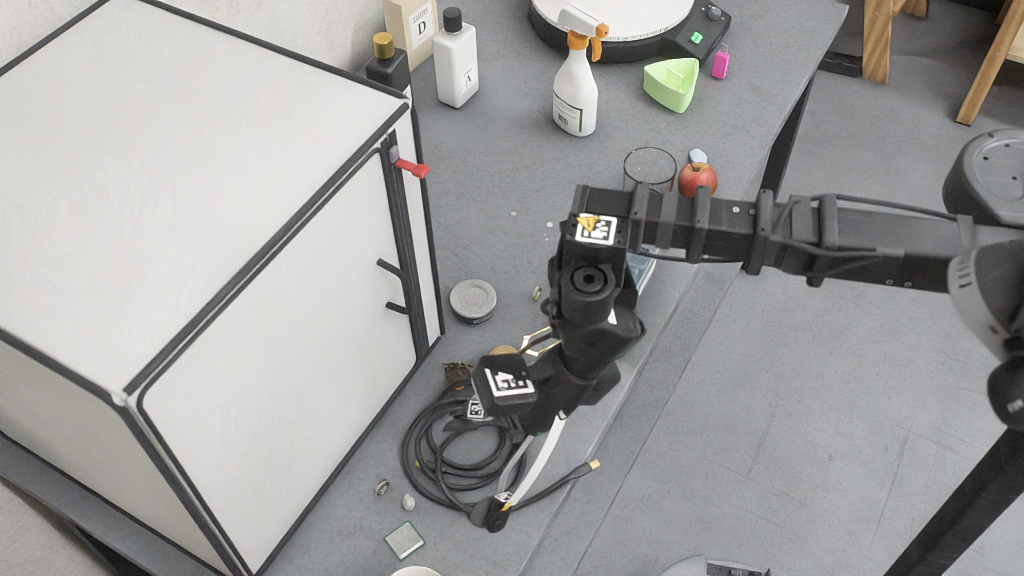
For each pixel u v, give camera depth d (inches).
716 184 53.88
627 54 62.95
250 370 33.90
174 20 40.39
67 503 43.78
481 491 43.68
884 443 78.09
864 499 74.90
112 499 42.74
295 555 41.88
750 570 66.93
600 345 30.73
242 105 36.63
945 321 86.01
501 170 57.48
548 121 60.30
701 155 57.19
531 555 41.84
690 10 64.53
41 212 33.11
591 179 56.80
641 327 31.68
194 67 38.25
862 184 97.58
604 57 63.17
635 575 71.34
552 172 57.27
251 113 36.31
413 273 43.01
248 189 33.62
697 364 83.60
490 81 63.04
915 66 109.82
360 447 45.33
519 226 54.44
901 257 28.44
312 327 36.73
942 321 86.01
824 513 74.22
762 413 80.21
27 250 31.96
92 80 37.86
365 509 43.24
